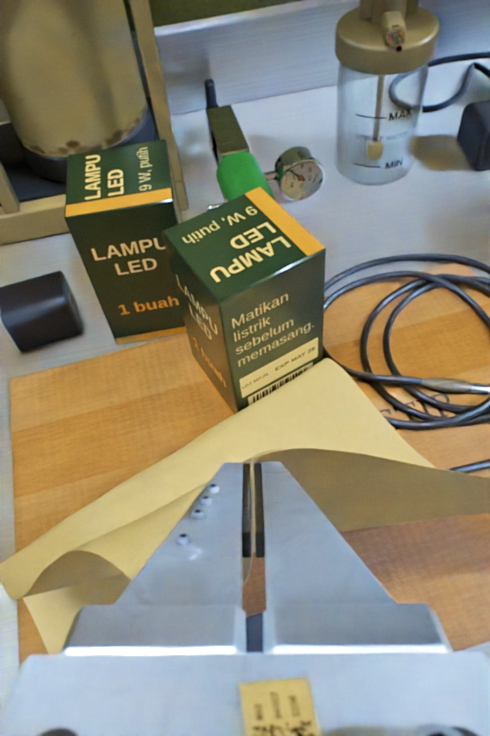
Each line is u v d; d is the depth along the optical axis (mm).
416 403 368
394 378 368
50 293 407
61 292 407
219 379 356
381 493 200
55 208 481
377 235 467
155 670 75
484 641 285
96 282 373
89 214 333
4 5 381
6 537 343
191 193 521
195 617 92
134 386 395
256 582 311
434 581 303
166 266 371
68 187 349
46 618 309
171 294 391
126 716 68
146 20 384
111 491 316
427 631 89
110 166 358
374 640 87
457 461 342
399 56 411
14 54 407
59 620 308
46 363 419
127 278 375
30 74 417
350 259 454
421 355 389
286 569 108
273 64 577
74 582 222
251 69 576
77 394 396
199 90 583
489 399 354
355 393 337
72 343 428
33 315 401
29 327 407
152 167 353
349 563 110
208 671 74
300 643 87
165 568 109
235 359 316
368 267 445
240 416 336
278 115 583
